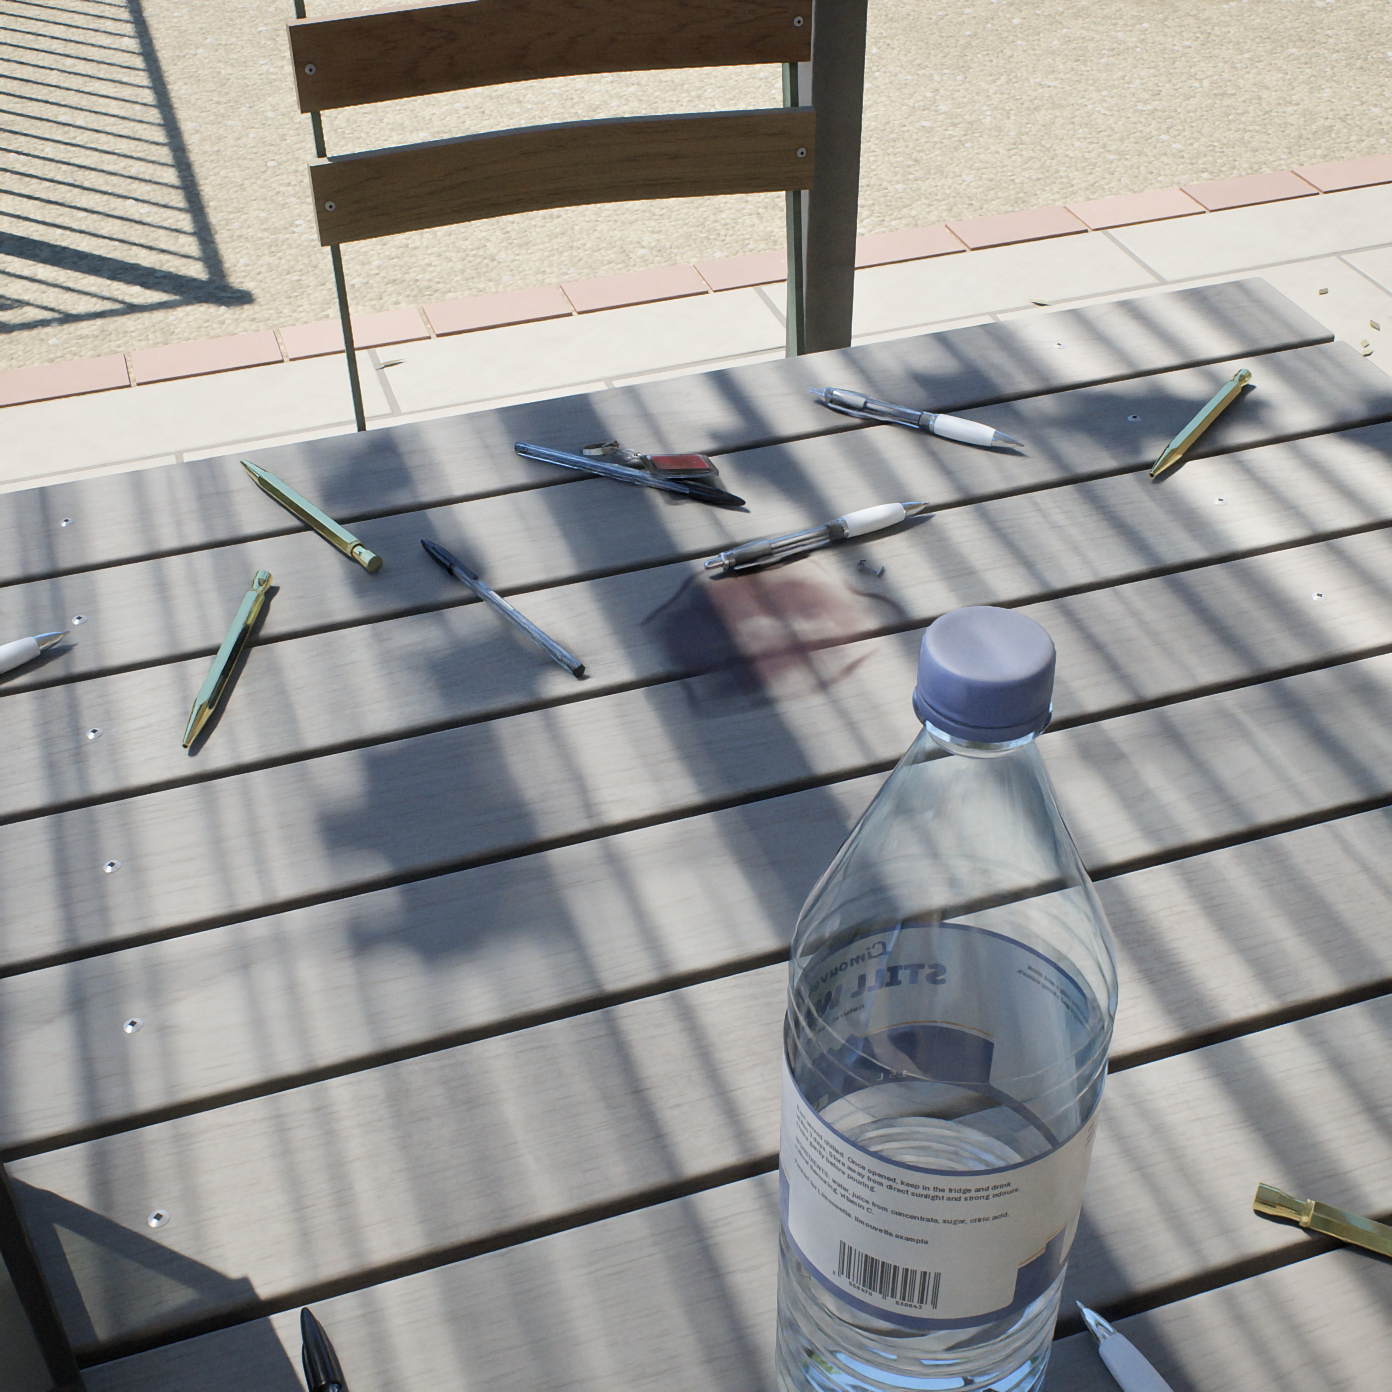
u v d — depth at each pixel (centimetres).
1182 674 92.7
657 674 93.2
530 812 85.1
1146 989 76.3
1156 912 79.8
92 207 316.5
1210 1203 68.1
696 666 93.5
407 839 83.8
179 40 380.6
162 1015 75.7
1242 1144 70.2
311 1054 74.0
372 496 106.3
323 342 276.6
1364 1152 69.9
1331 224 306.5
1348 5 391.4
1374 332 277.0
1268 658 93.7
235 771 88.2
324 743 89.1
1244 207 312.6
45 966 78.7
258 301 288.5
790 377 116.7
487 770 87.5
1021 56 369.4
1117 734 89.1
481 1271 66.1
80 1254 66.8
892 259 297.1
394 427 112.3
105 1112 71.8
